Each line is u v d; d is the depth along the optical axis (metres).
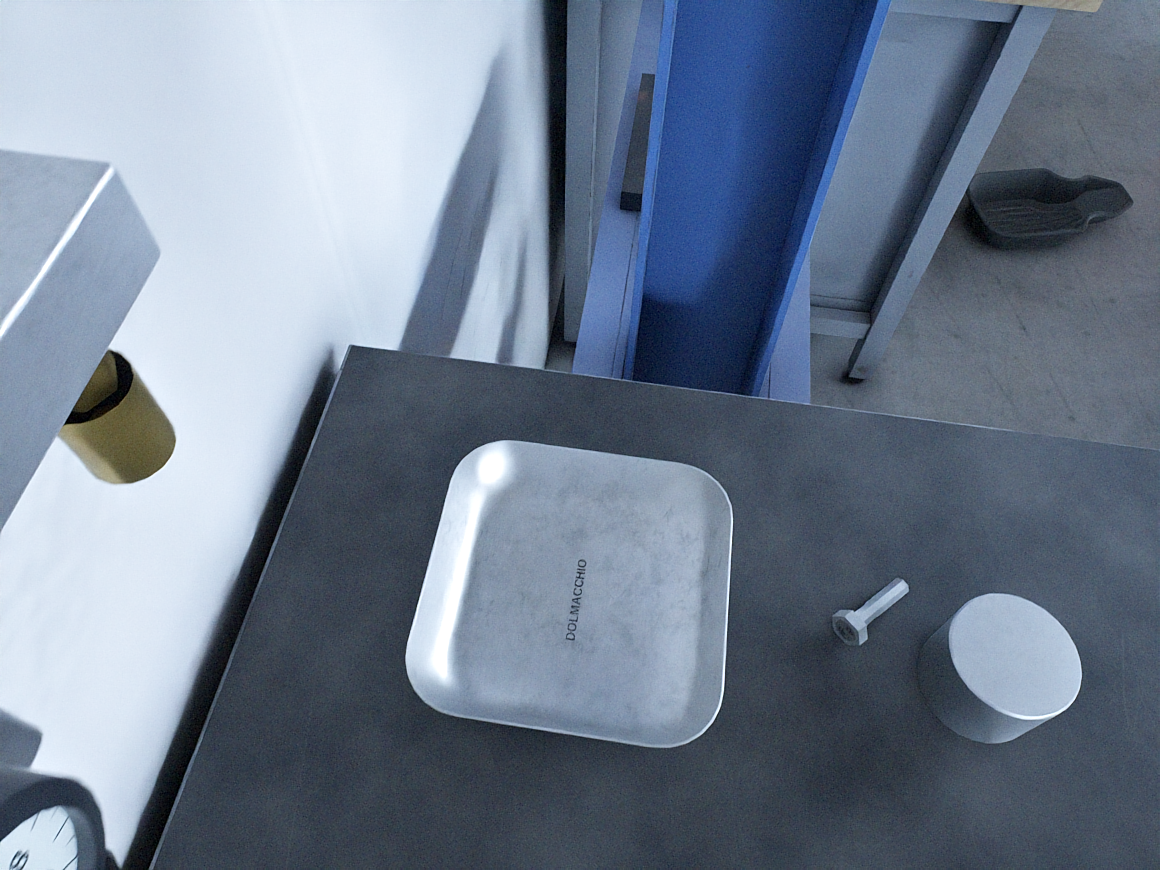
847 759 0.418
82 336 0.177
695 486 0.465
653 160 0.465
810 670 0.442
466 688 0.419
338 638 0.446
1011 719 0.391
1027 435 0.526
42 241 0.167
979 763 0.418
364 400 0.530
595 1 1.191
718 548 0.446
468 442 0.515
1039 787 0.413
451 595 0.441
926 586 0.469
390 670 0.438
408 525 0.483
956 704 0.410
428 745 0.418
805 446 0.518
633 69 0.858
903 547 0.482
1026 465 0.514
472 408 0.529
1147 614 0.463
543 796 0.406
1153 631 0.458
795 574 0.472
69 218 0.171
